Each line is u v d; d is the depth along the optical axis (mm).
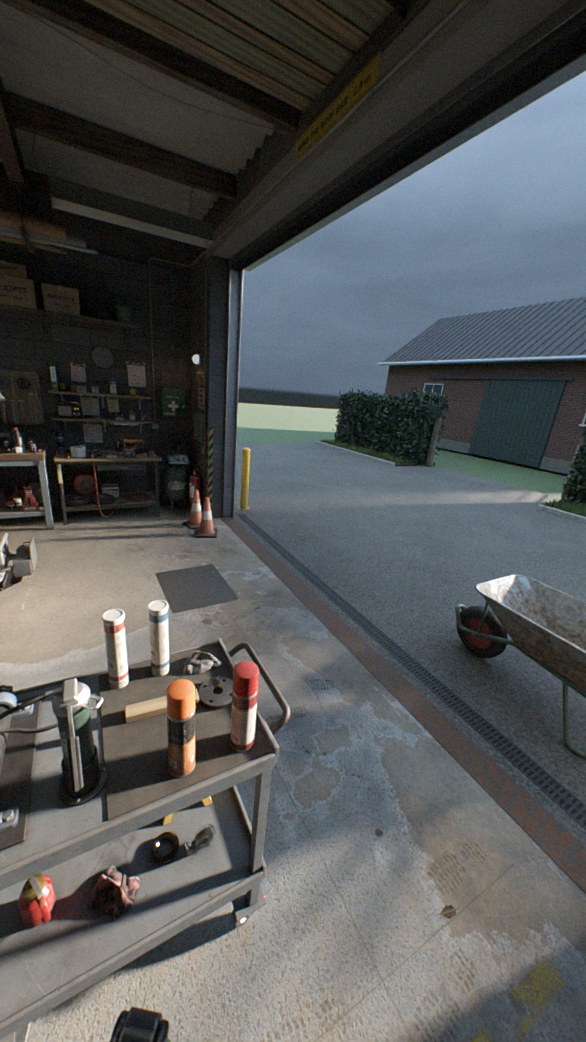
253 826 1057
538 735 2036
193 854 1144
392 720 2047
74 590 3008
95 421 4410
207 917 1228
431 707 2153
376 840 1484
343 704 2125
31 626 2544
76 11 1704
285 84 1954
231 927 1210
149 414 4894
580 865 1457
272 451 10680
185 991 1075
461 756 1868
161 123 2568
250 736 940
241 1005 1059
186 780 867
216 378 4318
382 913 1274
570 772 1840
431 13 1431
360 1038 1022
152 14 1641
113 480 4960
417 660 2545
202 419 4546
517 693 2326
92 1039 985
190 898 1046
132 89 2291
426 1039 1030
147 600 2959
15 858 705
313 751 1830
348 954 1174
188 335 4793
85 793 813
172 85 2238
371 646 2647
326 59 1788
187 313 4702
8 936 947
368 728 1984
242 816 1251
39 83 2326
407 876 1380
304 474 8036
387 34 1602
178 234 3172
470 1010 1086
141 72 2159
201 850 1155
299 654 2499
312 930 1220
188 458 4939
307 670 2361
